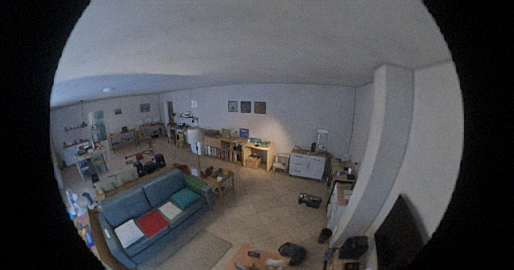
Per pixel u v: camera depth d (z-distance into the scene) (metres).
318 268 1.009
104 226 0.643
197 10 0.404
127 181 1.545
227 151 4.201
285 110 3.674
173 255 1.106
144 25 0.385
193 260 1.129
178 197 1.809
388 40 0.415
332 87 3.016
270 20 0.536
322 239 1.410
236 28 0.624
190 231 1.662
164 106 6.354
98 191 0.953
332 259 0.965
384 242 0.489
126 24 0.306
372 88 1.718
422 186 0.404
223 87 4.406
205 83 3.543
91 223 0.480
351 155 2.762
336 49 0.799
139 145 5.144
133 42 0.499
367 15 0.309
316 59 1.145
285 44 0.857
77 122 2.234
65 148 1.417
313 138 3.478
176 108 5.824
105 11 0.144
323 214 2.067
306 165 3.229
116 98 4.174
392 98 0.780
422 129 0.531
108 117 3.872
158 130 6.748
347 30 0.494
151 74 1.486
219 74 2.199
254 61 1.391
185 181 2.244
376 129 0.993
